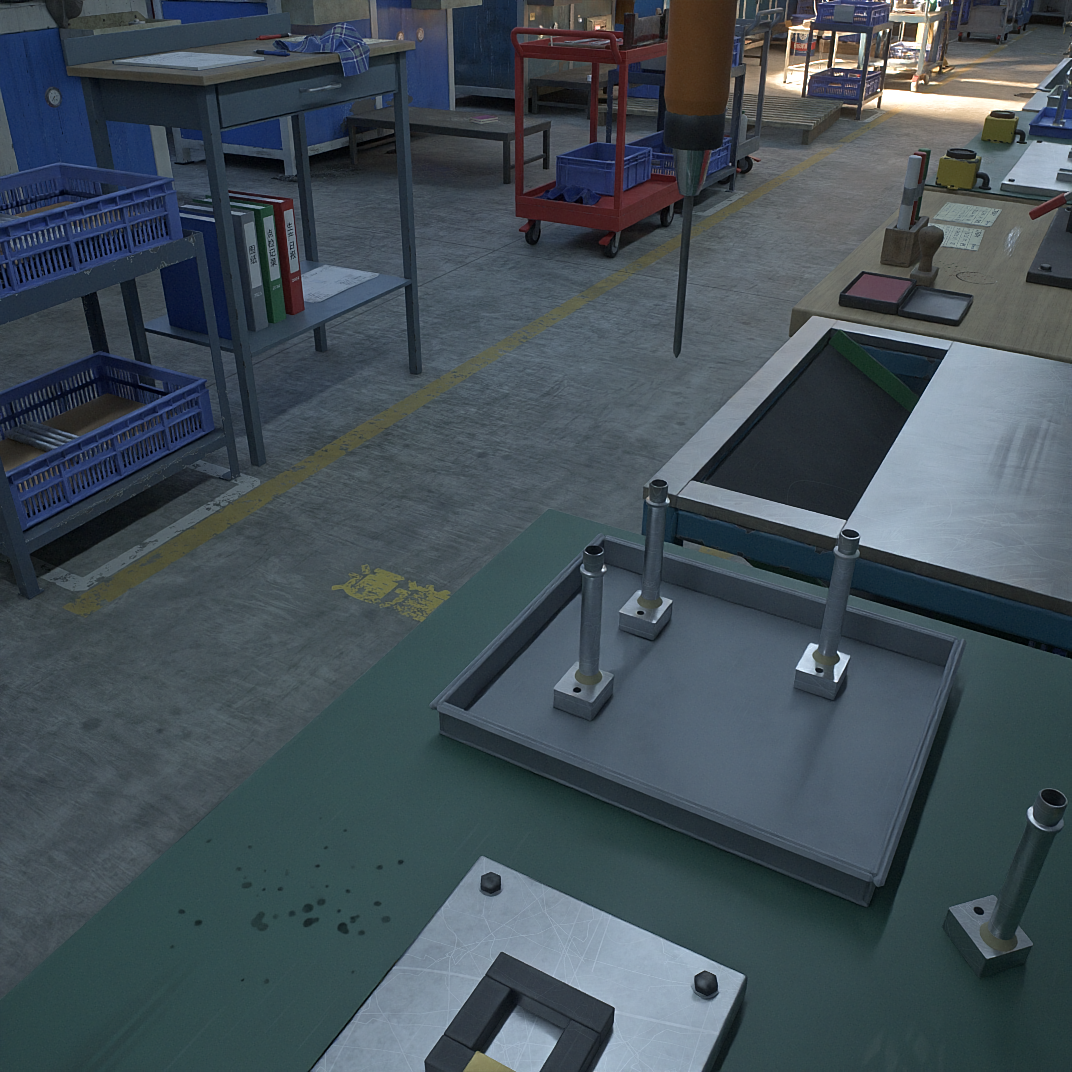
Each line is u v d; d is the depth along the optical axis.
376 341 3.521
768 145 6.563
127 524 2.473
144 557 2.347
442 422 2.966
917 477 0.848
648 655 0.659
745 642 0.671
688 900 0.499
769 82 9.121
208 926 0.484
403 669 0.651
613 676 0.619
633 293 3.969
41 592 2.223
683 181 0.599
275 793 0.559
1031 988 0.455
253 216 2.599
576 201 4.420
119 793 1.717
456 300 3.891
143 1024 0.440
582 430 2.923
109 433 2.326
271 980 0.460
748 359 3.391
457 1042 0.407
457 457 2.778
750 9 11.082
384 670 0.650
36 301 2.023
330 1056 0.413
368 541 2.409
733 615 0.697
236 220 2.572
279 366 3.330
